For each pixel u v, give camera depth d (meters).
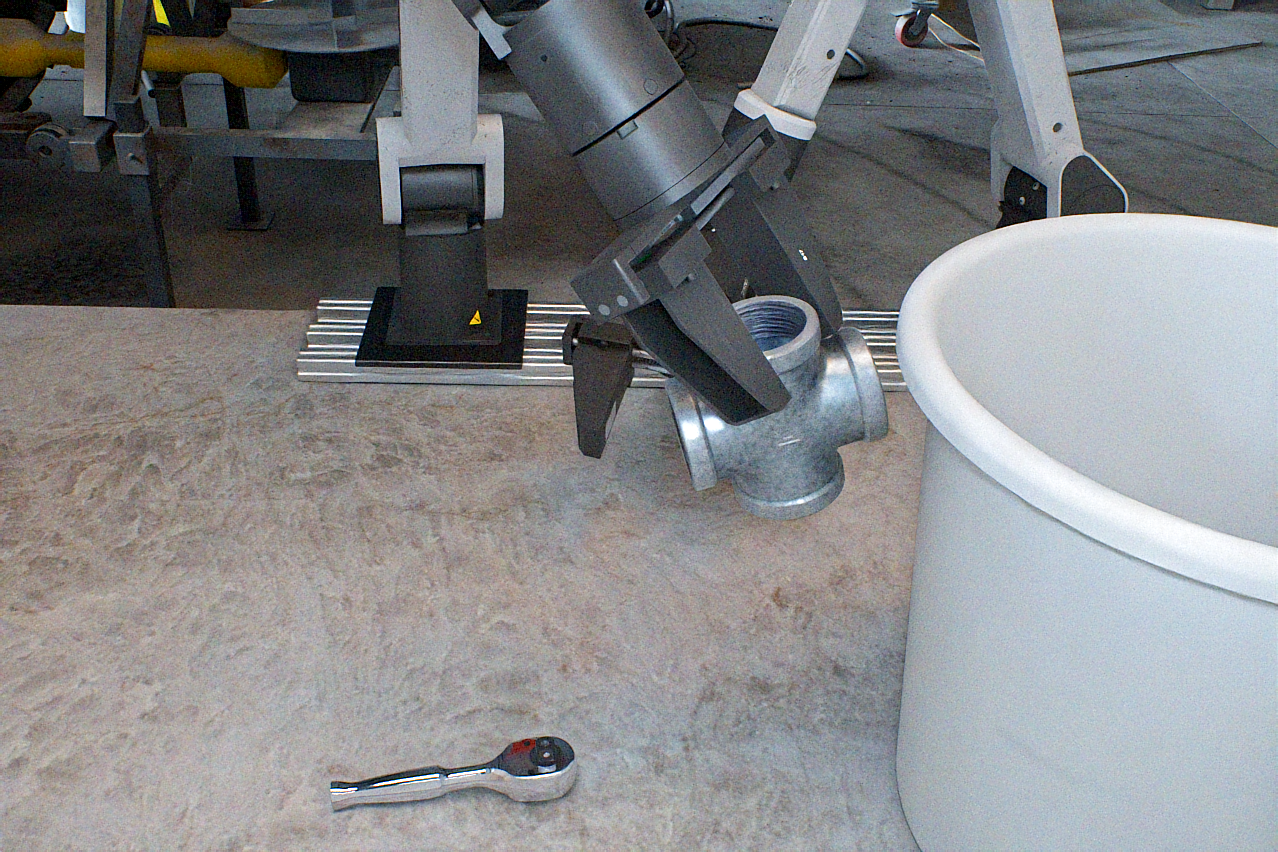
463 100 0.890
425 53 0.853
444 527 0.851
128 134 2.356
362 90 2.649
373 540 0.836
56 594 0.779
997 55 0.905
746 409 0.542
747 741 0.700
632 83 0.495
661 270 0.483
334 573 0.806
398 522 0.854
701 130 0.511
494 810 0.653
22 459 0.898
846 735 0.706
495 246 3.187
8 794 0.649
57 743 0.679
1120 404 0.672
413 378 1.003
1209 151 3.989
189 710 0.703
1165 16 5.319
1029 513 0.469
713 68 4.517
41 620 0.759
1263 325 0.637
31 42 2.602
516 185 3.529
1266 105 4.409
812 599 0.804
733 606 0.795
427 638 0.759
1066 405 0.669
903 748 0.636
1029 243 0.613
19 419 0.941
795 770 0.683
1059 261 0.626
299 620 0.768
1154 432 0.678
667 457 0.932
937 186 3.648
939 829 0.600
